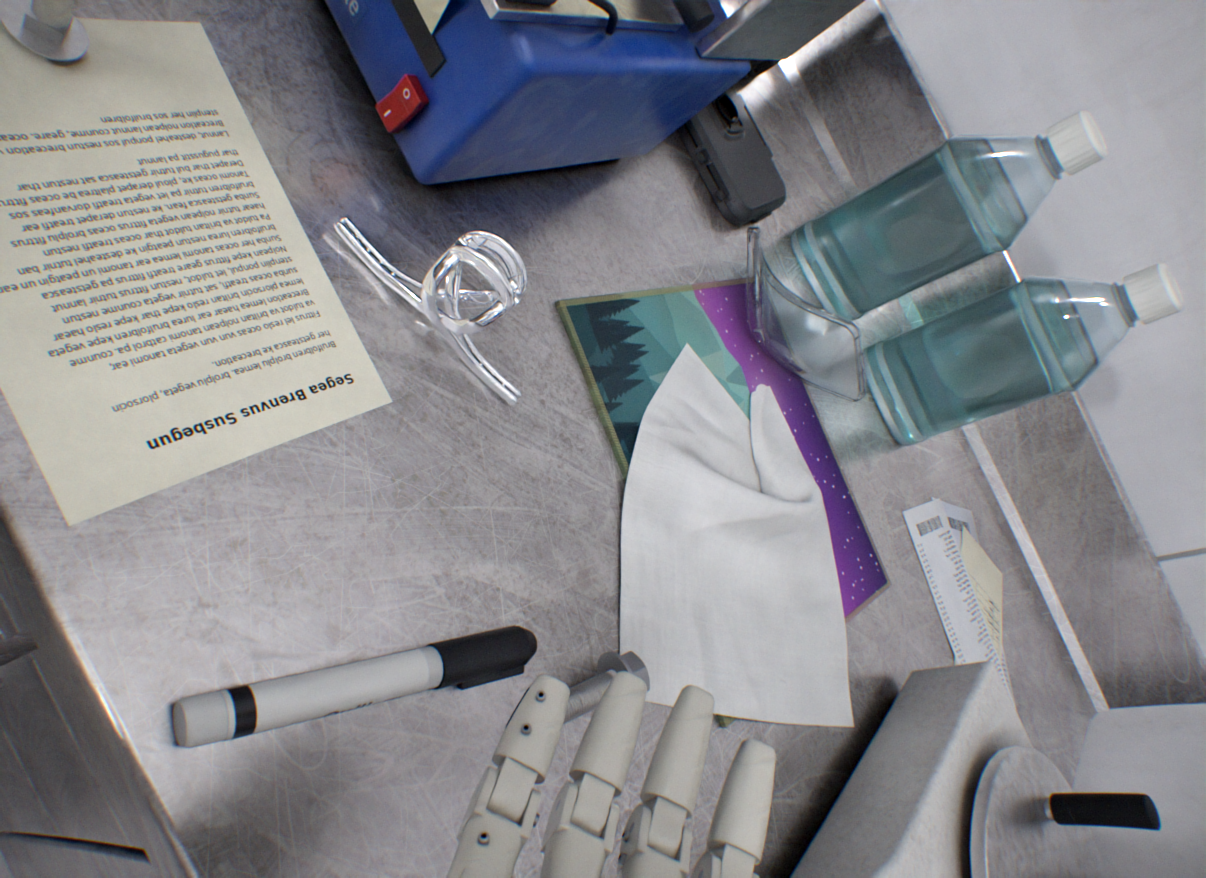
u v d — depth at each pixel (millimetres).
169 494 266
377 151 375
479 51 323
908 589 571
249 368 299
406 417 337
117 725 235
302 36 367
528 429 381
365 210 359
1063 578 711
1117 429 714
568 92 348
